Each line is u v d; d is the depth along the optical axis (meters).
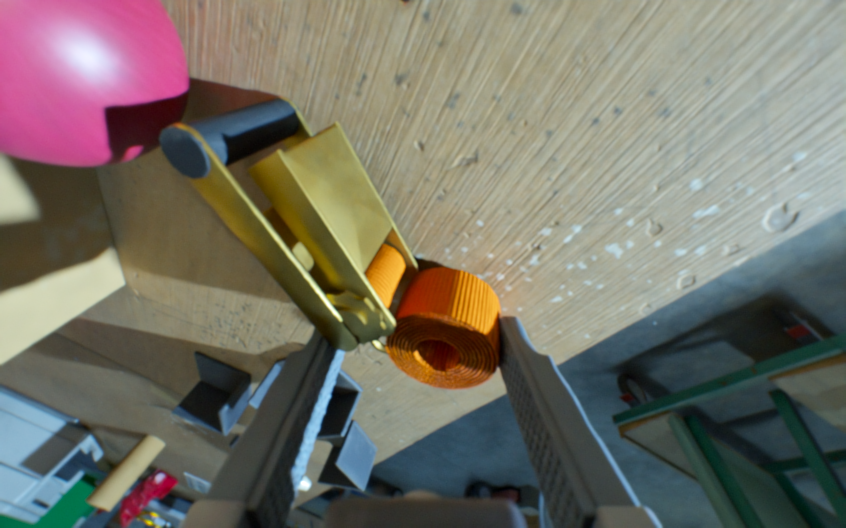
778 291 1.021
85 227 0.202
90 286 0.229
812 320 1.051
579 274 0.151
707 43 0.093
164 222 0.202
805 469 1.156
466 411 0.251
